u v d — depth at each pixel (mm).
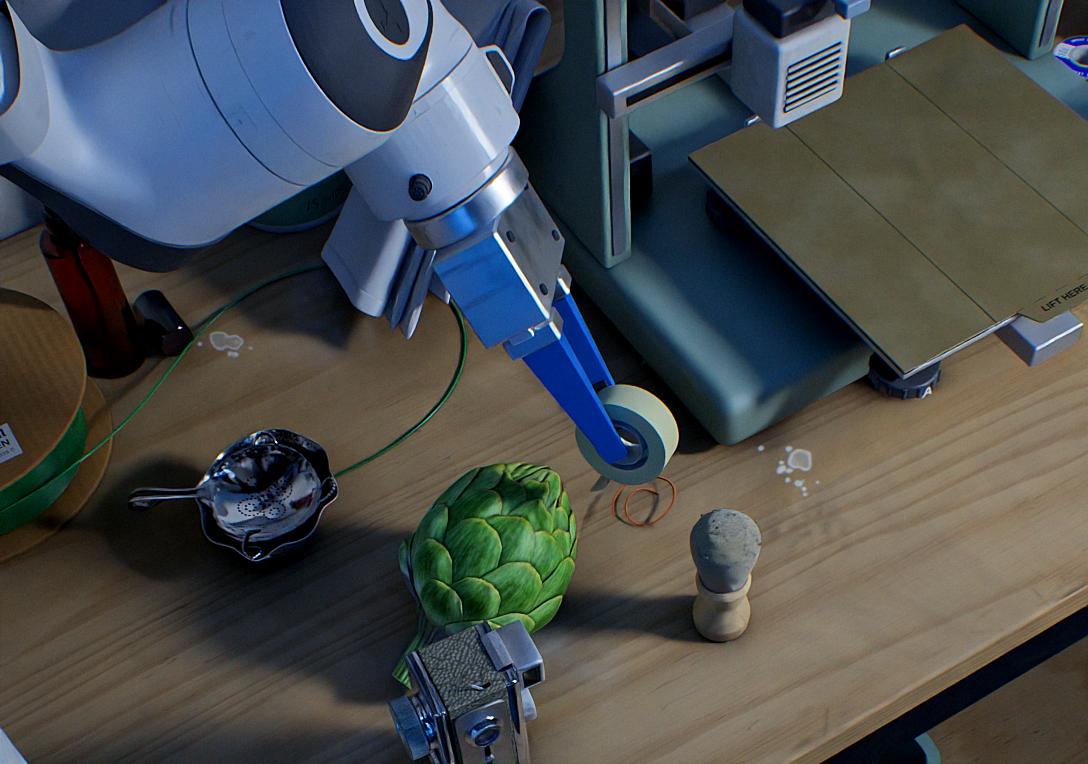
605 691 976
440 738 855
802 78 942
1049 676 1731
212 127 668
